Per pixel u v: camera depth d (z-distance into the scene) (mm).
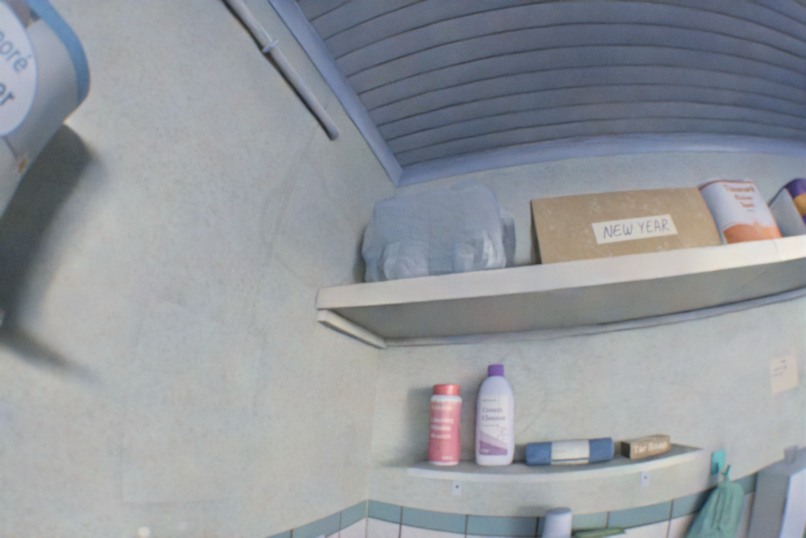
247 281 398
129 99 206
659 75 473
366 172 798
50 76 67
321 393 523
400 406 678
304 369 490
